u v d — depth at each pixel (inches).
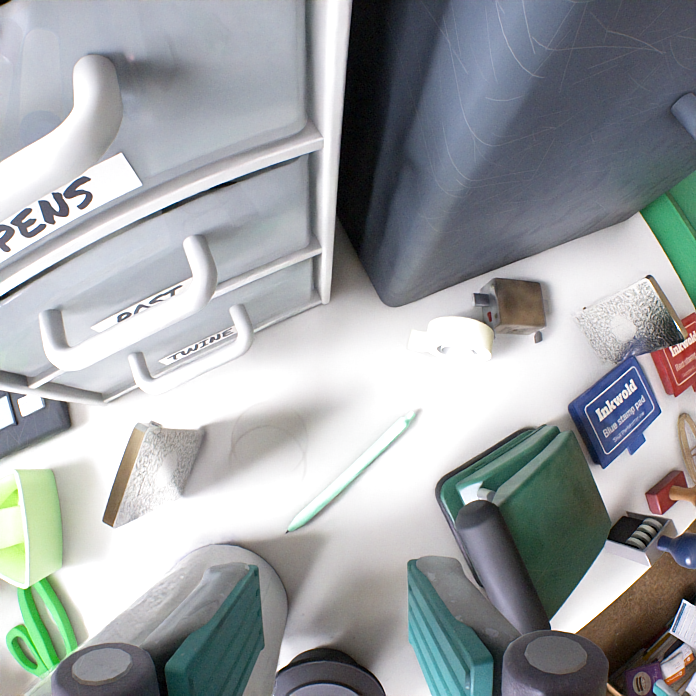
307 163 6.03
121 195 4.27
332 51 3.29
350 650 9.22
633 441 10.91
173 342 10.62
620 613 35.69
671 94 4.11
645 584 36.80
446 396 11.36
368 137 7.10
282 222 8.10
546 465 8.19
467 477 9.88
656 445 11.53
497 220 7.41
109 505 6.21
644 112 4.53
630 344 10.35
